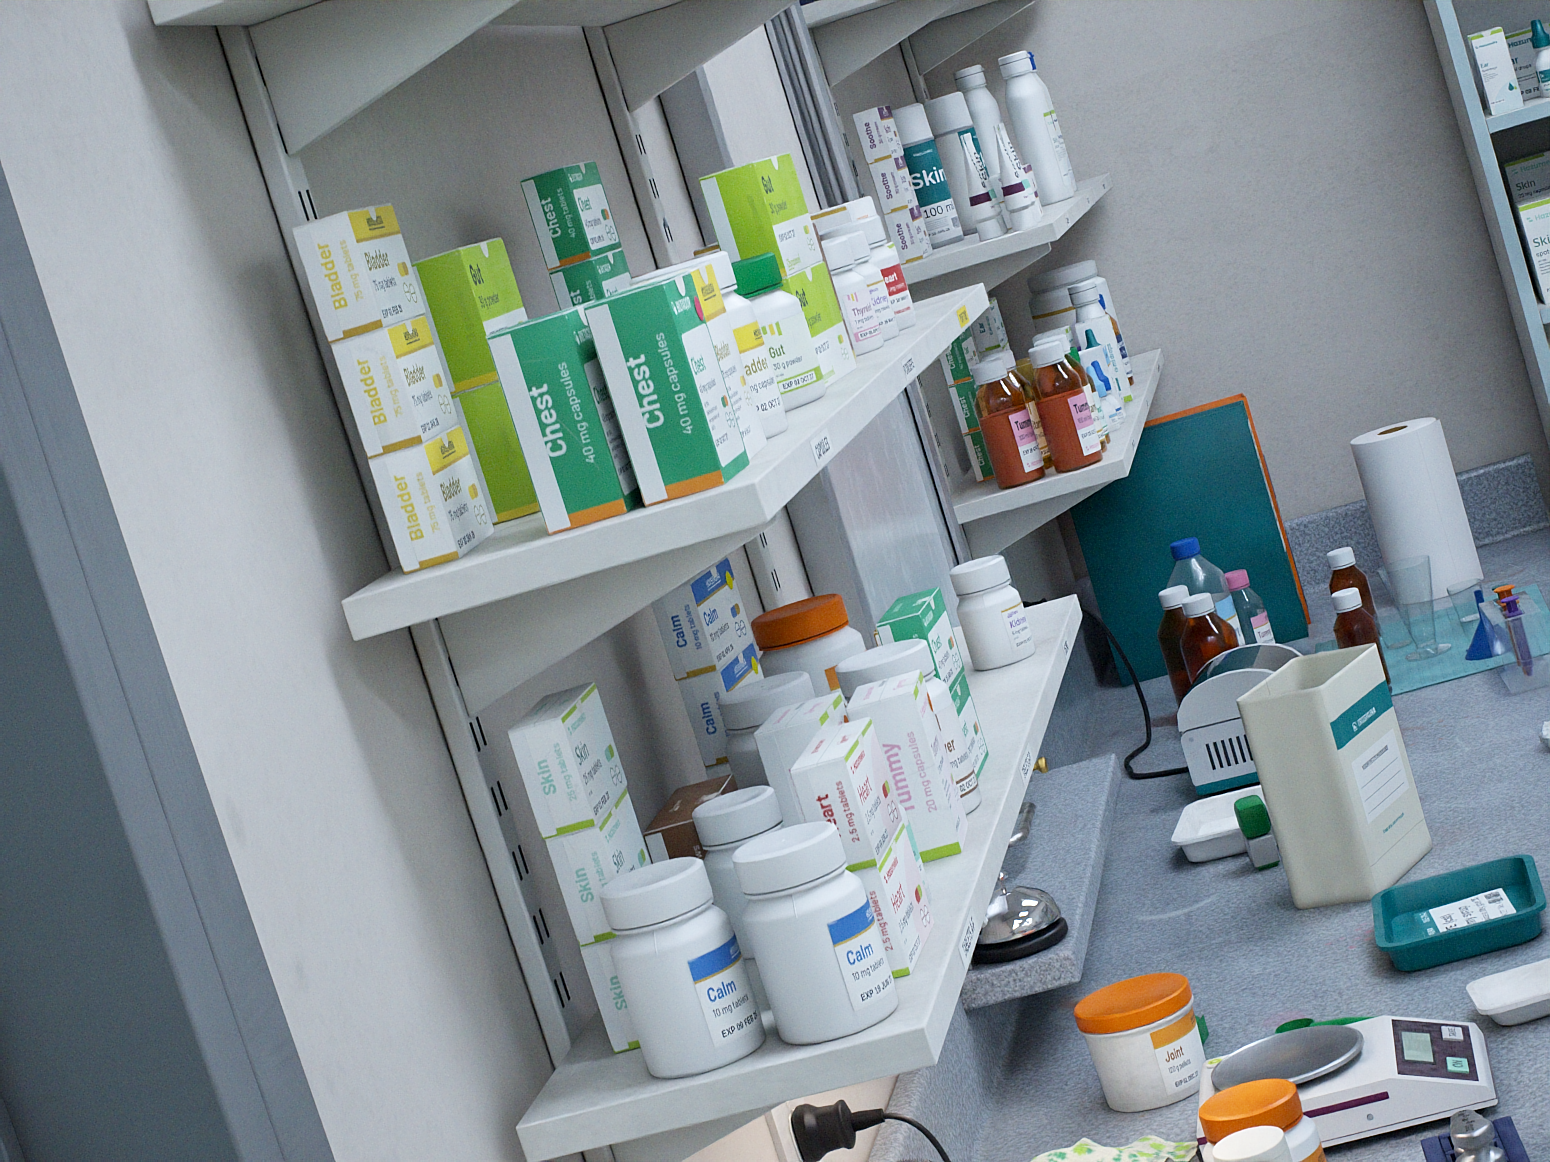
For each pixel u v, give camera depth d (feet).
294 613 4.267
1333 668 9.005
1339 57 13.256
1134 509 12.675
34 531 3.430
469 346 4.761
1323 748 8.603
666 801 5.922
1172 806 10.486
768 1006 4.649
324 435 4.593
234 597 4.068
